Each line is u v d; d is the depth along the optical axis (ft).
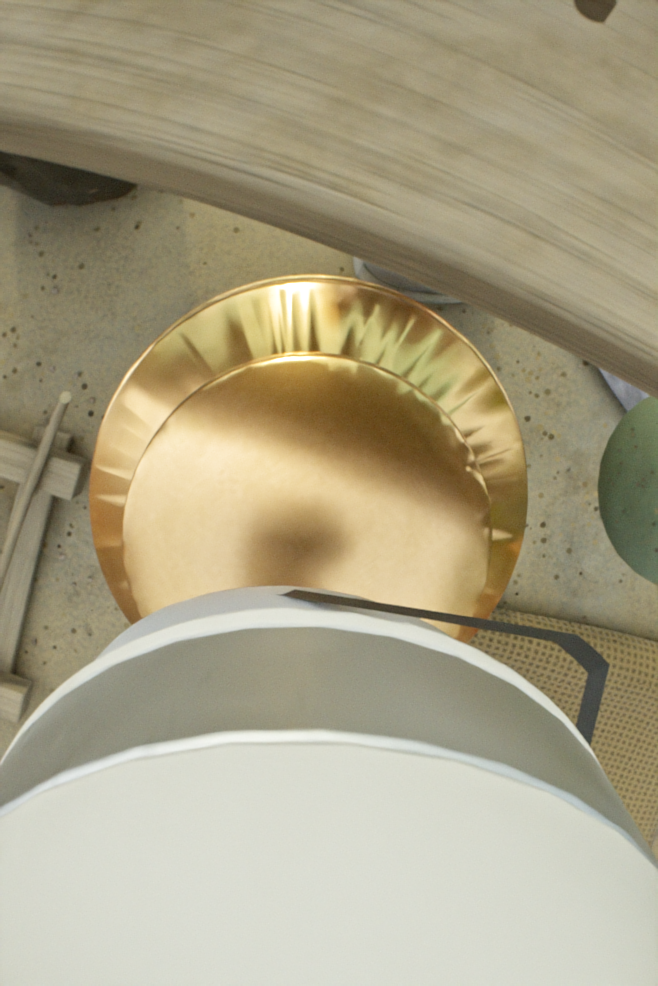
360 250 0.221
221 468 0.625
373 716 0.177
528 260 0.187
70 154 0.185
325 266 1.312
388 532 0.661
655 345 0.202
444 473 0.667
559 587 1.640
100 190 1.080
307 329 0.755
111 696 0.194
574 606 1.663
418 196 0.177
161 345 0.759
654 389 0.253
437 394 0.798
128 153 0.167
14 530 1.287
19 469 1.265
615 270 0.191
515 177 0.177
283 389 0.619
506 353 1.426
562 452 1.523
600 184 0.180
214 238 1.256
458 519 0.685
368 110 0.165
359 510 0.648
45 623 1.505
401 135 0.169
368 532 0.656
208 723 0.168
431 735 0.176
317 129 0.165
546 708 0.246
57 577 1.471
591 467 1.543
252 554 0.647
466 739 0.181
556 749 0.209
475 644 1.552
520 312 0.222
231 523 0.637
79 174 0.957
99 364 1.317
